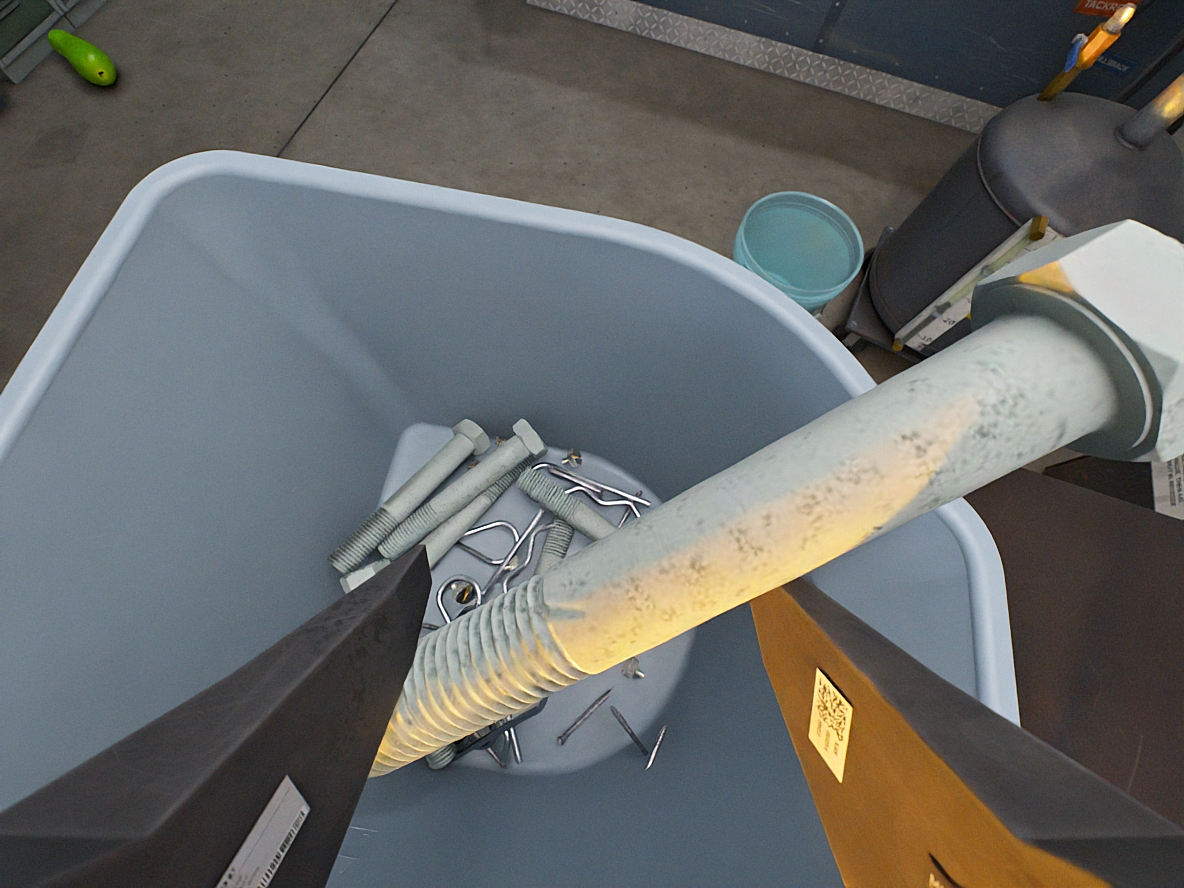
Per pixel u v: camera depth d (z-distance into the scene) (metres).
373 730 0.078
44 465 0.173
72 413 0.180
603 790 0.312
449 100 1.652
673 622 0.076
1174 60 1.436
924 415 0.067
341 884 0.203
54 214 1.401
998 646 0.160
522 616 0.083
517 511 0.424
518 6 1.839
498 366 0.323
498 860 0.241
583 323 0.265
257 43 1.684
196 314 0.224
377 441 0.397
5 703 0.171
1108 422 0.065
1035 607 0.430
